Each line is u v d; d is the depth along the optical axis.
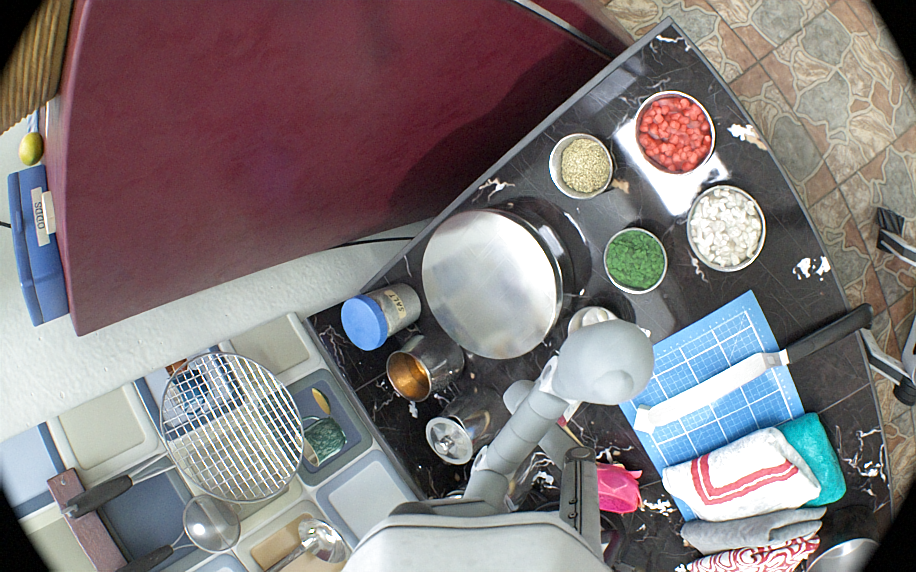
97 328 0.433
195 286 0.547
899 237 0.682
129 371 0.483
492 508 0.154
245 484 0.517
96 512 0.341
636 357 0.110
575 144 0.515
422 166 0.690
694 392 0.493
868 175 0.786
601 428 0.621
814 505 0.414
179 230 0.407
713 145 0.401
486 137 0.735
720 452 0.480
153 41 0.196
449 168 0.773
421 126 0.558
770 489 0.421
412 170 0.681
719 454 0.479
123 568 0.315
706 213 0.427
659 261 0.483
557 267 0.536
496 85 0.566
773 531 0.402
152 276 0.442
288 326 0.692
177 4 0.185
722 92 0.410
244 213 0.474
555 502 0.680
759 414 0.473
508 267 0.555
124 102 0.219
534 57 0.544
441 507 0.122
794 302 0.422
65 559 0.280
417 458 0.703
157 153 0.289
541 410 0.150
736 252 0.423
